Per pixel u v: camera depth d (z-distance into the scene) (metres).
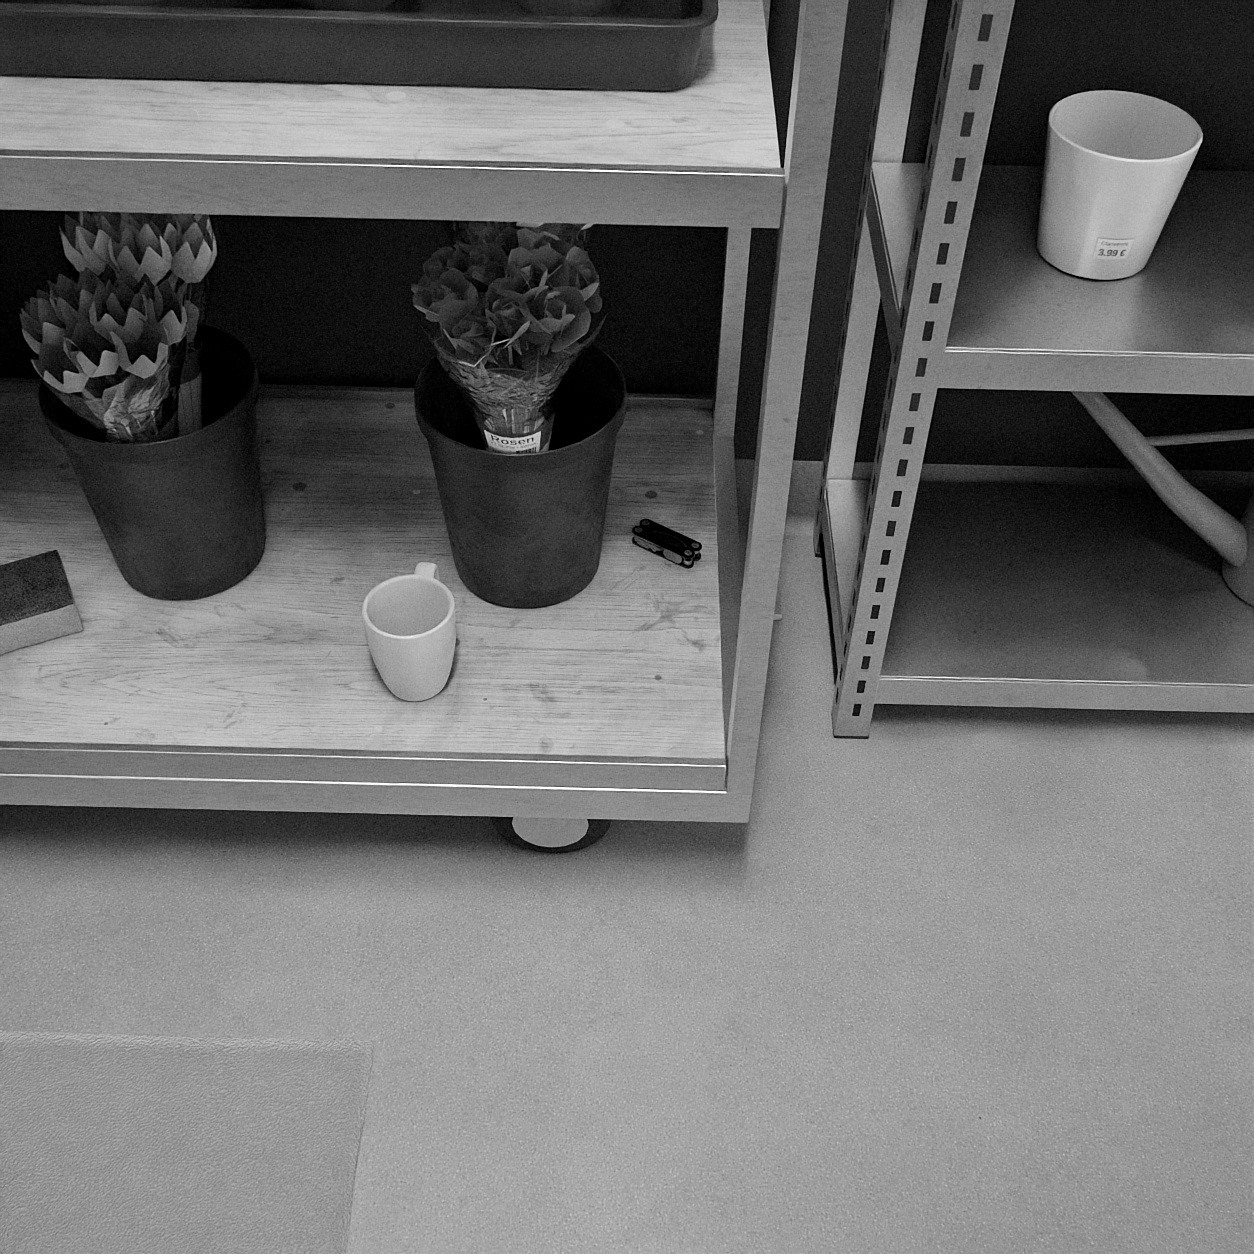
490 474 1.367
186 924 1.496
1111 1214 1.304
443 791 1.389
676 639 1.488
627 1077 1.387
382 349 1.759
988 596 1.705
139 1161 1.317
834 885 1.542
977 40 1.115
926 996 1.453
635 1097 1.373
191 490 1.404
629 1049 1.407
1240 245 1.443
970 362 1.322
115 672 1.444
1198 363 1.318
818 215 0.962
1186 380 1.331
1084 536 1.780
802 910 1.520
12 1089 1.363
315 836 1.575
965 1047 1.415
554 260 1.230
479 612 1.510
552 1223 1.290
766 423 1.080
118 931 1.489
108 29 1.015
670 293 1.698
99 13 0.998
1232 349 1.320
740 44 1.105
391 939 1.488
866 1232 1.289
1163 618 1.684
